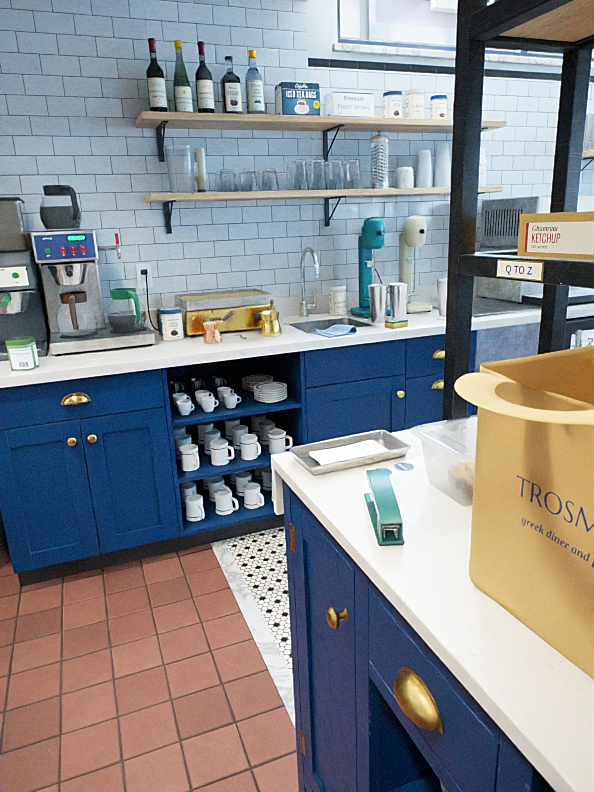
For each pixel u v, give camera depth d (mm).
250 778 1484
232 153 2759
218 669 1856
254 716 1674
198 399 2518
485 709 575
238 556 2482
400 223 3177
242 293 2829
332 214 2944
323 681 1134
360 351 2527
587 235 954
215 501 2702
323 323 2909
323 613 1075
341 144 2940
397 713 810
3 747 1605
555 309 1278
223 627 2048
